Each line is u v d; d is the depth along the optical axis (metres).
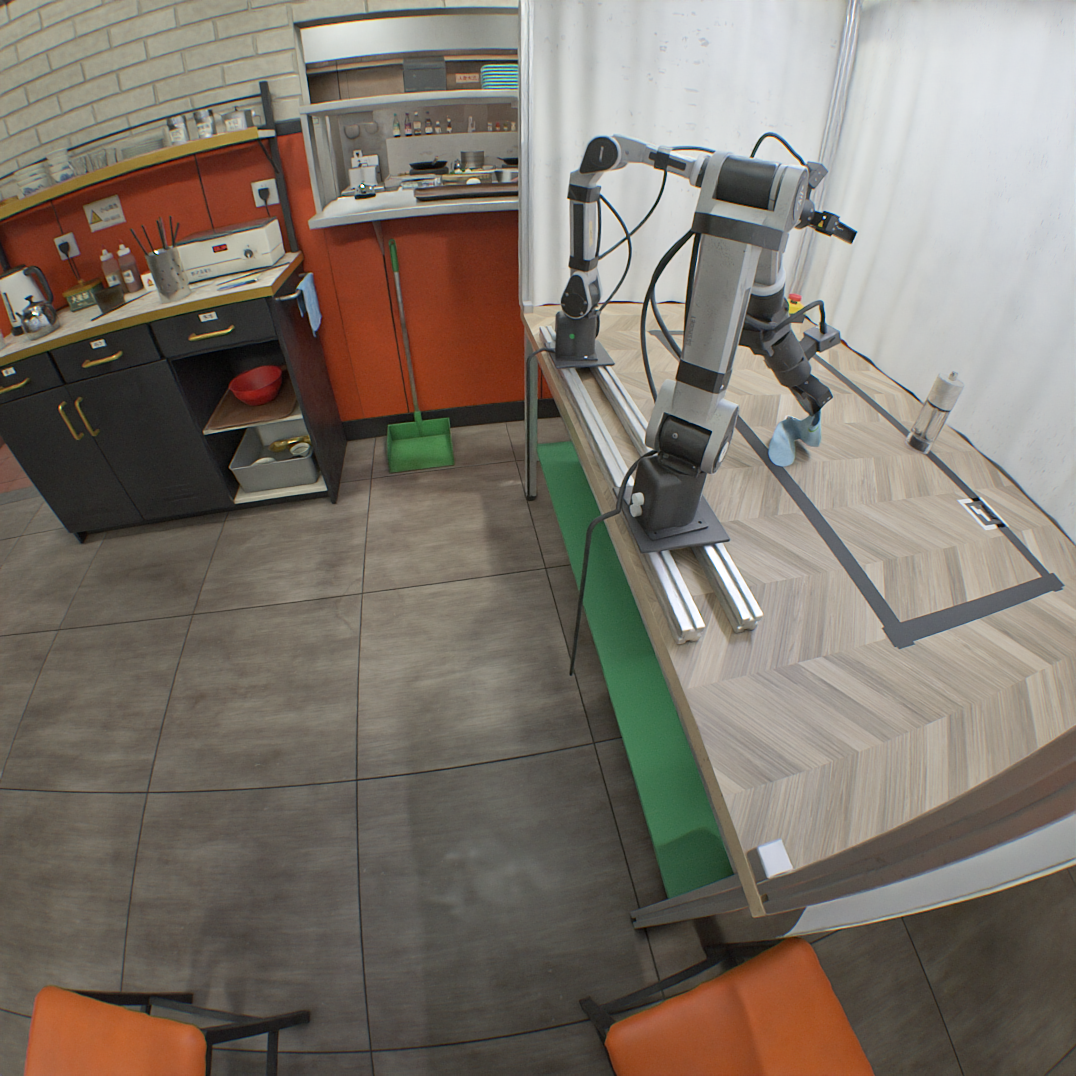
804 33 0.864
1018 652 0.516
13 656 1.235
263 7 0.932
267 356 1.730
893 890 0.243
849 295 1.200
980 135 0.660
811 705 0.488
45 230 1.158
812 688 0.503
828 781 0.426
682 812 0.838
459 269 1.690
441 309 1.787
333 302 1.673
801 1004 0.448
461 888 0.920
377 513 1.766
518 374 2.054
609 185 1.144
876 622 0.565
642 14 0.834
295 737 1.153
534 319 1.266
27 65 0.771
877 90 0.866
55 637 1.310
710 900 0.498
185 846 0.922
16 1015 0.537
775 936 0.823
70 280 1.311
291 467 1.671
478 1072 0.655
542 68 0.912
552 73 0.923
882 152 0.925
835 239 1.188
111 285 1.296
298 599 1.475
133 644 1.318
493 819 1.032
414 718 1.209
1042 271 0.641
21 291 1.121
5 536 1.661
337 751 1.134
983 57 0.566
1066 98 0.451
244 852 0.934
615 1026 0.465
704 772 0.466
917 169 0.854
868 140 0.960
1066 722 0.434
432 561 1.600
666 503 0.598
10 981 0.587
